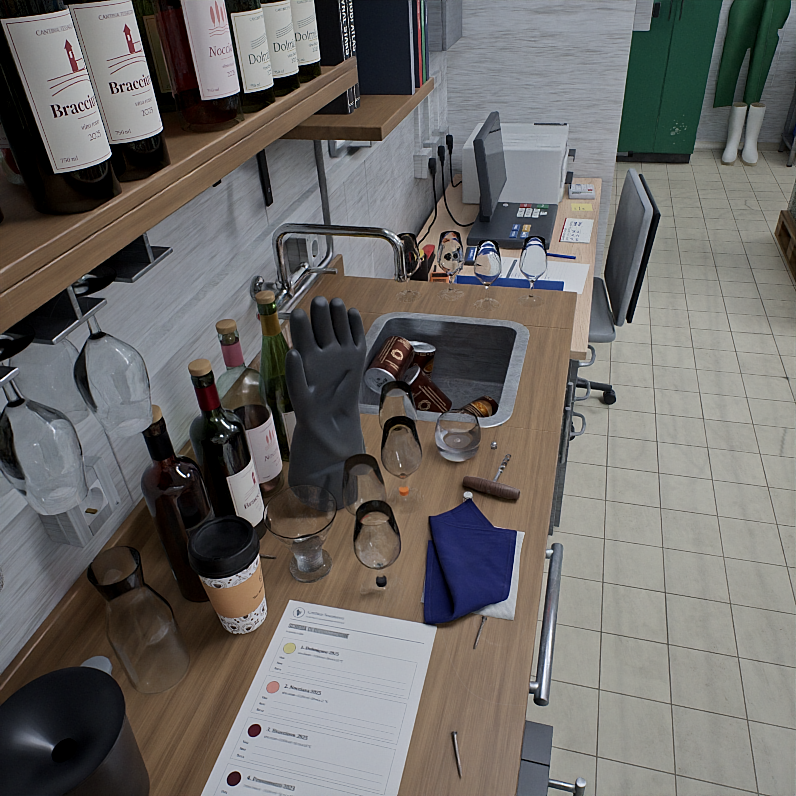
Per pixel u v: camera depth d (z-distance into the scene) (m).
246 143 0.746
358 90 1.240
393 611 0.924
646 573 2.085
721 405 2.740
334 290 1.718
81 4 0.551
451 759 0.760
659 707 1.741
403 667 0.854
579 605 2.004
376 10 1.243
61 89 0.524
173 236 1.058
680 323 3.275
